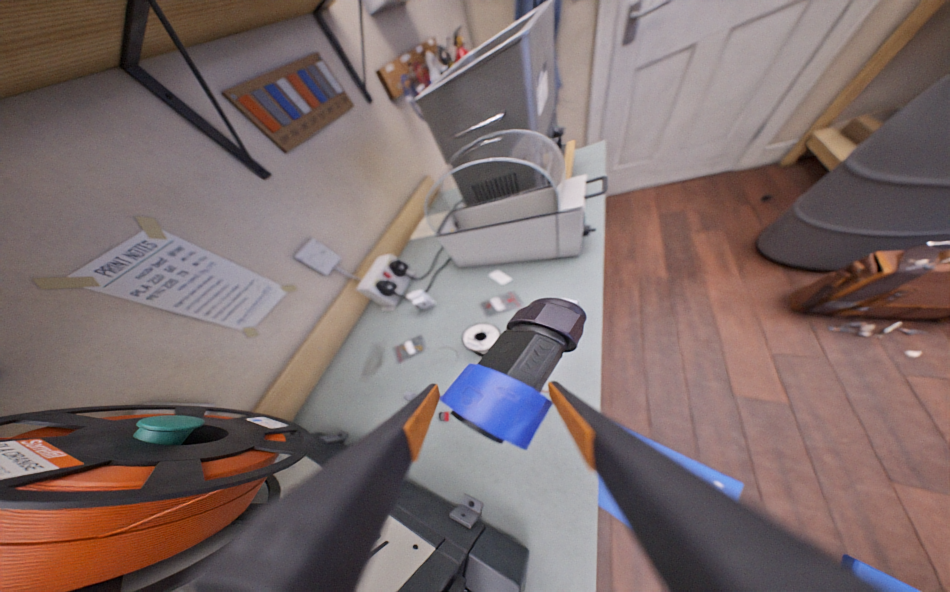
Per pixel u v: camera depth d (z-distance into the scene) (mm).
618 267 1305
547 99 403
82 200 278
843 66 933
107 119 288
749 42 930
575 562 216
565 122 1320
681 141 1287
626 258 1318
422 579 163
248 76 401
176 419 176
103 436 148
